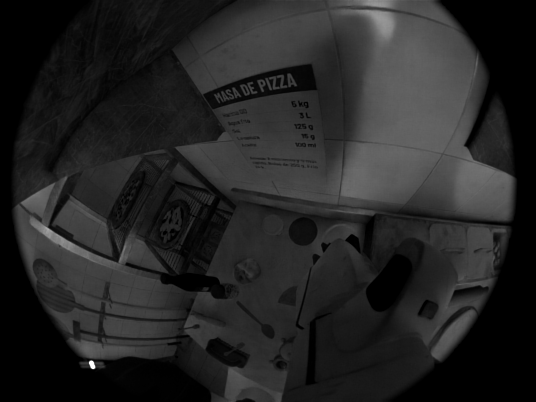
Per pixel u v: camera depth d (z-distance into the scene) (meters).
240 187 0.597
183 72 0.203
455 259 0.130
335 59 0.125
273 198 0.517
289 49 0.136
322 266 0.149
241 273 0.409
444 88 0.064
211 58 0.173
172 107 0.209
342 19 0.078
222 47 0.153
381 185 0.271
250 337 0.322
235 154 0.398
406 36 0.054
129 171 0.715
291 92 0.189
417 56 0.063
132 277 0.691
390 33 0.063
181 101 0.221
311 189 0.407
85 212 0.446
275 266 0.454
